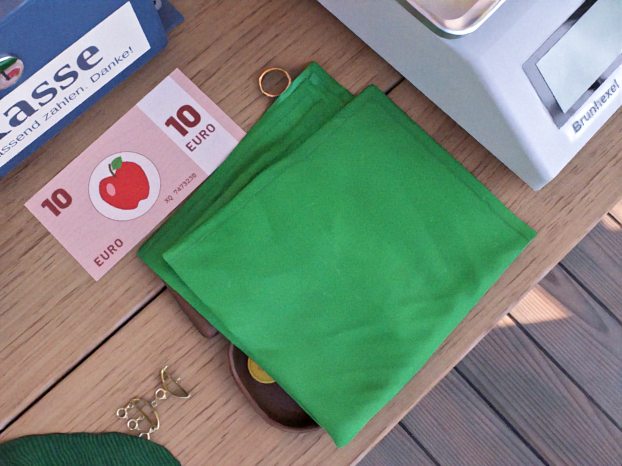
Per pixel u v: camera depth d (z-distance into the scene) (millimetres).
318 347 362
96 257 385
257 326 361
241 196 375
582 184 396
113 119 406
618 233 1314
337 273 366
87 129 405
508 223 388
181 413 364
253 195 375
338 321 363
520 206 393
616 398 1236
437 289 375
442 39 335
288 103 404
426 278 377
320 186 385
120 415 363
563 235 389
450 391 1239
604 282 1290
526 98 344
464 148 402
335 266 367
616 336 1264
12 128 362
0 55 312
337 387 353
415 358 353
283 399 364
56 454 356
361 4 370
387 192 390
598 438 1219
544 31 342
